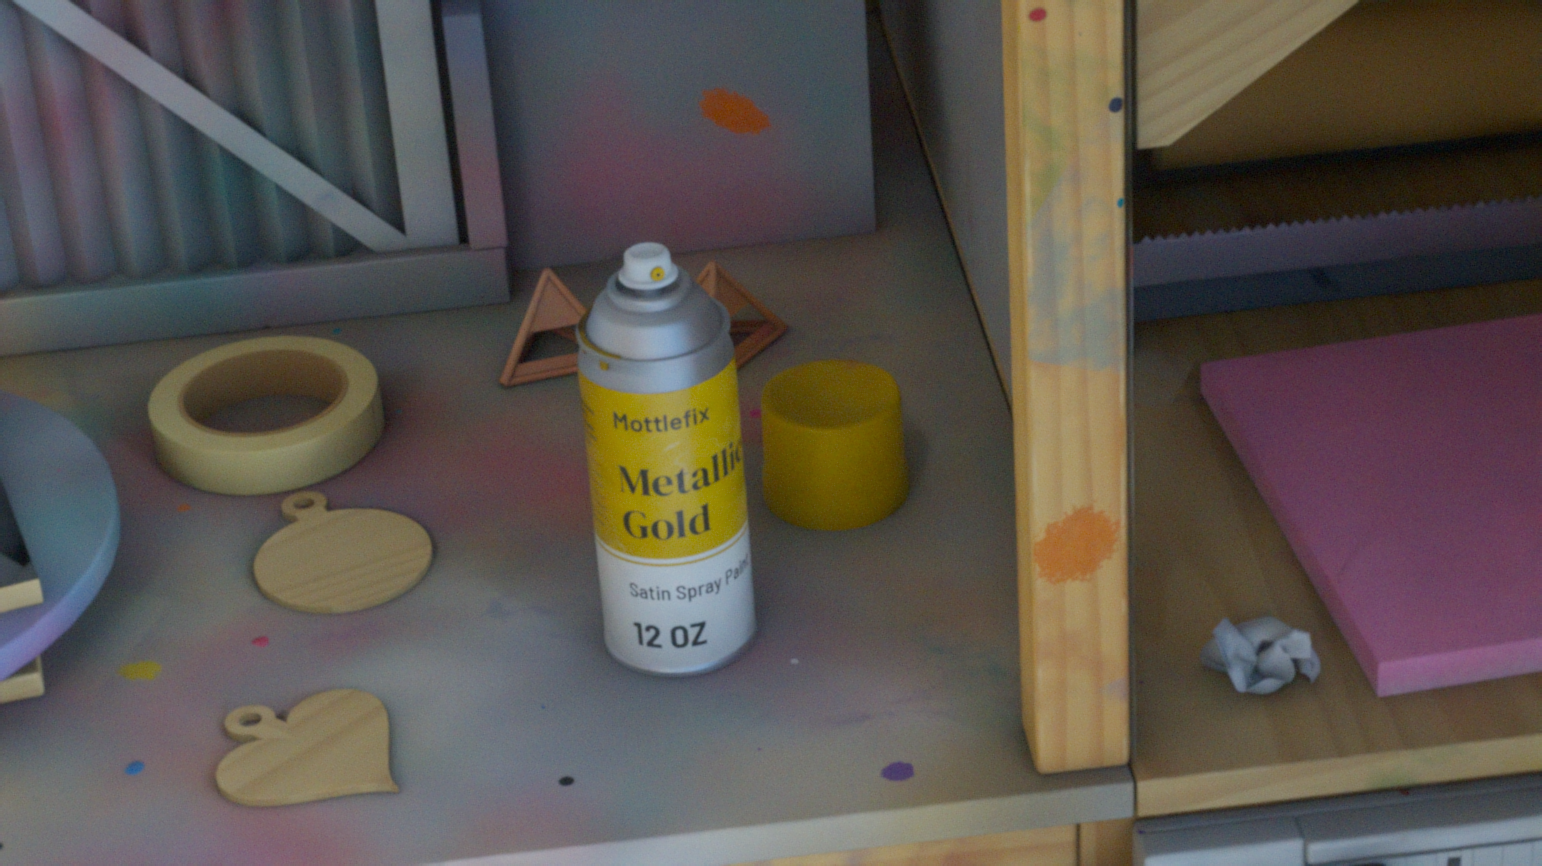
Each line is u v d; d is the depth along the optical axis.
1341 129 1.671
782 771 1.371
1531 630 1.392
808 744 1.386
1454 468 1.501
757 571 1.497
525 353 1.672
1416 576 1.430
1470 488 1.486
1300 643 1.385
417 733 1.409
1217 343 1.643
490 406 1.635
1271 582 1.465
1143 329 1.659
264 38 1.656
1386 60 1.660
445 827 1.353
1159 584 1.469
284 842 1.352
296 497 1.567
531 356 1.674
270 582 1.507
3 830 1.370
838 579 1.488
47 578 1.456
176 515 1.568
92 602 1.509
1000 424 1.591
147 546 1.546
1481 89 1.666
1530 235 1.633
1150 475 1.545
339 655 1.462
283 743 1.402
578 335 1.376
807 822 1.343
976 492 1.542
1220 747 1.367
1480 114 1.675
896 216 1.777
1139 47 1.207
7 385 1.682
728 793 1.361
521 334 1.645
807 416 1.509
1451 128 1.681
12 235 1.703
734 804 1.355
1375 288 1.645
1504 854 1.380
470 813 1.360
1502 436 1.521
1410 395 1.556
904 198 1.794
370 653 1.462
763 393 1.527
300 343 1.650
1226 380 1.578
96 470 1.531
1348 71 1.659
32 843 1.361
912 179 1.812
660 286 1.359
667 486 1.383
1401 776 1.364
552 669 1.443
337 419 1.586
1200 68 1.214
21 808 1.382
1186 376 1.618
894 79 1.919
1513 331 1.600
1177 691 1.401
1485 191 1.760
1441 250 1.632
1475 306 1.658
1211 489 1.532
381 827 1.356
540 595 1.492
